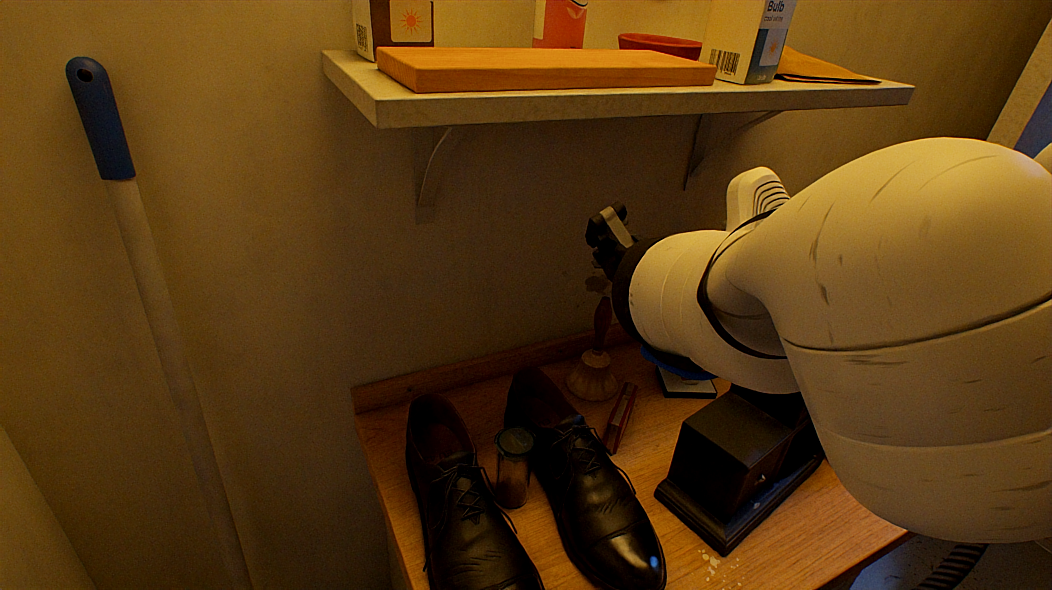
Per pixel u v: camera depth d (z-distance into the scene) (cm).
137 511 69.5
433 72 38.8
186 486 71.0
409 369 78.5
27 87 45.2
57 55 45.0
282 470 76.9
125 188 48.9
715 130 82.9
